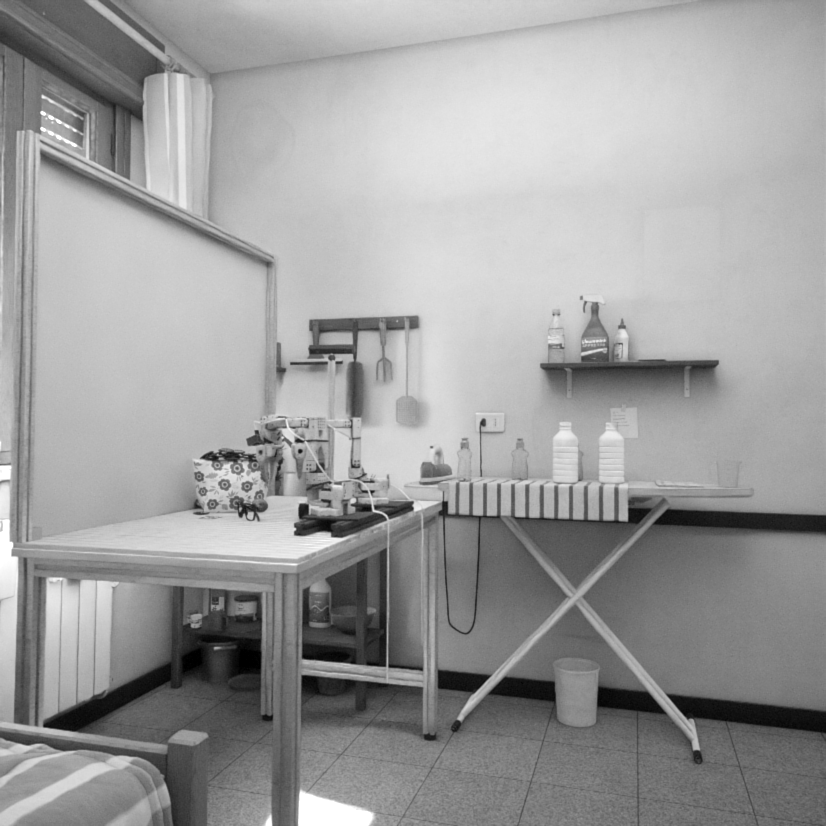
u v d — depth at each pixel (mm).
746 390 2782
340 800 2151
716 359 2815
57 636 2390
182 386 2265
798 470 2725
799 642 2709
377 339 3206
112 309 1956
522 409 3019
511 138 3063
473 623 3008
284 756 1468
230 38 3166
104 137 2760
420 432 3139
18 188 1655
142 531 1817
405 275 3178
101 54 2642
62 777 1038
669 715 2562
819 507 2703
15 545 1634
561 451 2658
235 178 3426
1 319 2314
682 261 2860
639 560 2874
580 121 2985
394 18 3001
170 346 2205
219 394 2472
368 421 3207
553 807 2121
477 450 3067
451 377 3107
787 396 2742
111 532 1801
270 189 3373
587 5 2903
